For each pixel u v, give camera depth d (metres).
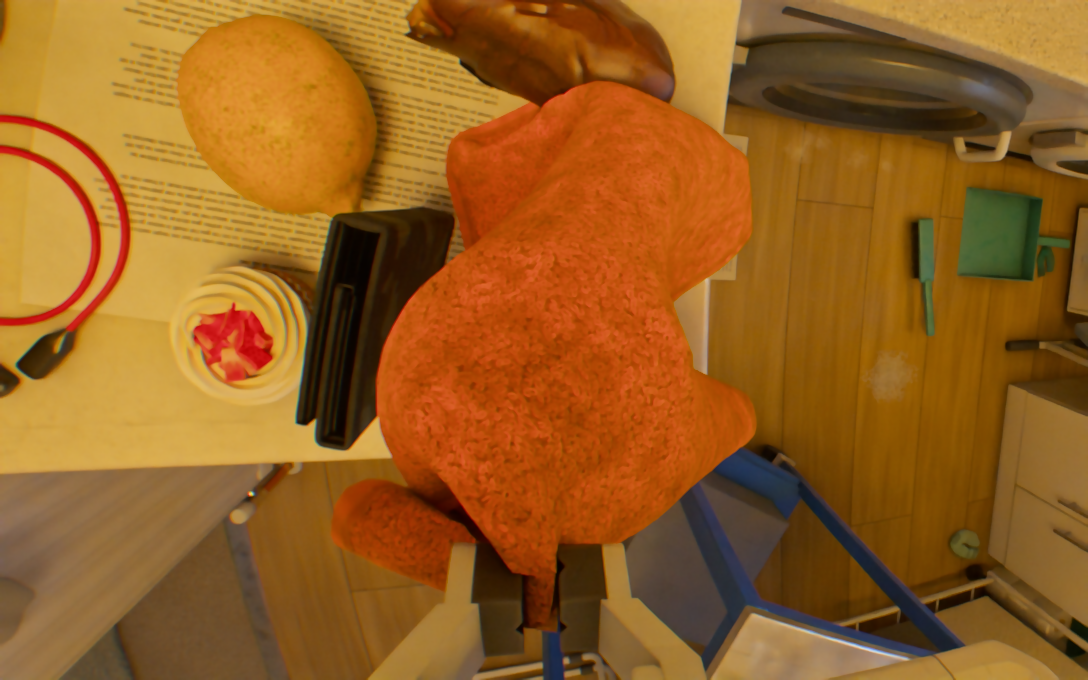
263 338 0.167
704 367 0.356
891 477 1.537
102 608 0.269
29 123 0.111
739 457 1.048
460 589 0.082
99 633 0.263
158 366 0.159
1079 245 1.750
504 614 0.087
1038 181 1.679
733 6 0.323
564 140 0.255
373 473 0.781
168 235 0.157
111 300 0.142
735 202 0.327
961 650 0.119
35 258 0.120
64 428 0.132
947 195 1.498
